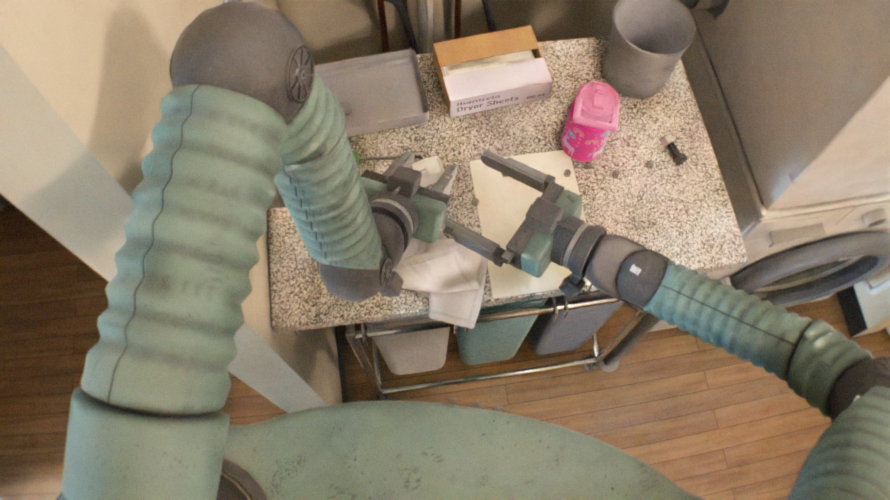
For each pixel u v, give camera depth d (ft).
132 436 1.167
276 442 1.735
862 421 1.700
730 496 5.866
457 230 2.931
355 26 5.340
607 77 4.080
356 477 1.695
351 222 2.062
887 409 1.758
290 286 3.518
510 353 5.653
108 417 1.169
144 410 1.208
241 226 1.367
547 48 4.203
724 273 5.027
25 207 1.765
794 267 4.713
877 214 4.221
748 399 6.256
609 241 2.768
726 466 5.985
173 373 1.227
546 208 2.823
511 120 3.975
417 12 4.903
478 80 3.890
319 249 2.105
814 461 1.656
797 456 6.019
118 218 1.910
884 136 3.254
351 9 5.156
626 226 3.710
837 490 1.473
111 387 1.193
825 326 2.210
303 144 1.678
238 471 1.677
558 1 5.426
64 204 1.787
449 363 6.364
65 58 1.481
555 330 5.105
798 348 2.179
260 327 3.204
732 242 3.683
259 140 1.400
